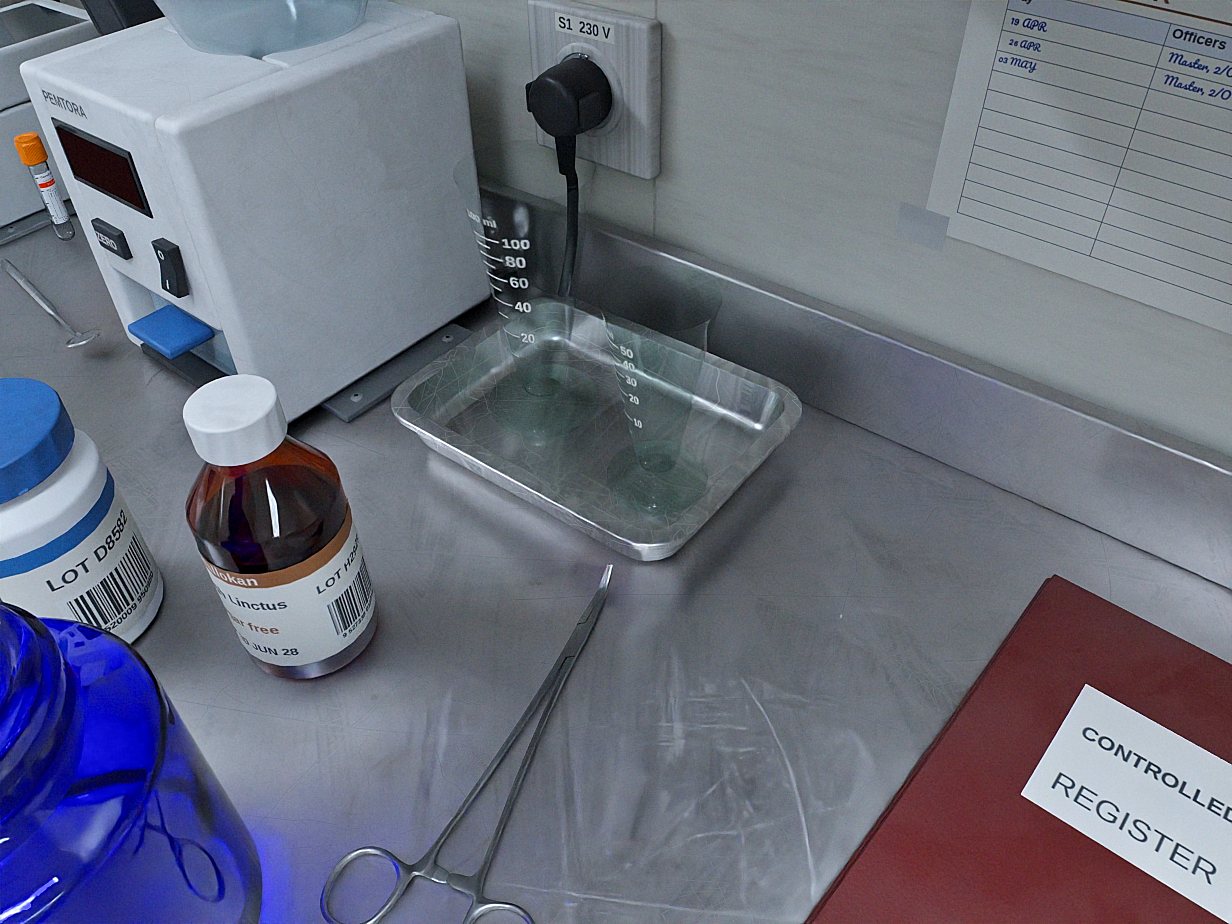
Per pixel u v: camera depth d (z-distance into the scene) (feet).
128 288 1.750
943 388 1.488
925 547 1.433
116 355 1.848
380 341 1.741
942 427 1.531
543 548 1.445
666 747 1.187
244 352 1.515
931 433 1.551
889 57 1.326
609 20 1.547
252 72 1.402
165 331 1.638
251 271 1.455
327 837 1.102
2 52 2.082
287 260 1.501
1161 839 1.016
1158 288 1.253
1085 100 1.184
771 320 1.638
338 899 1.047
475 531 1.474
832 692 1.243
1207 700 1.149
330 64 1.423
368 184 1.568
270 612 1.165
